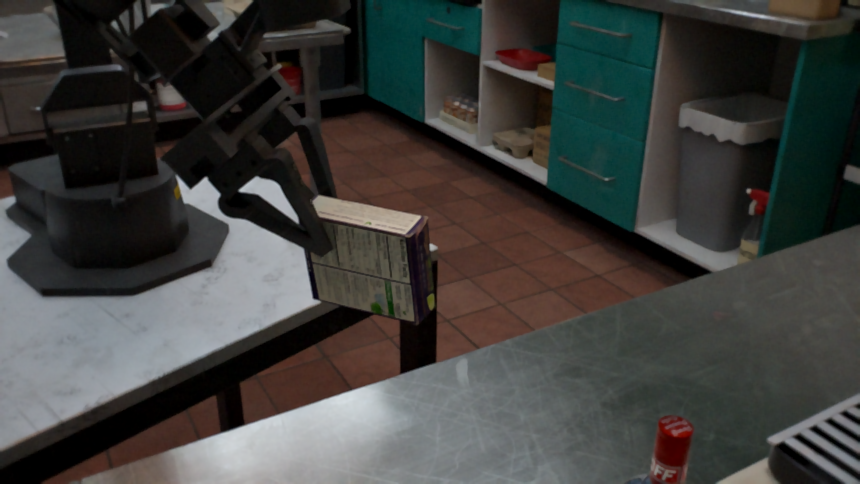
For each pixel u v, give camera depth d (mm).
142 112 775
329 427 558
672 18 2456
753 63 2733
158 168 796
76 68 726
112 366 616
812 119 2155
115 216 730
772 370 625
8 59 1656
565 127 2958
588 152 2871
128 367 615
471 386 604
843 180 2261
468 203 3267
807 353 648
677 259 2699
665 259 2751
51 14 1825
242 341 657
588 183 2908
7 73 1661
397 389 600
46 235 818
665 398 591
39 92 3559
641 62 2543
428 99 3925
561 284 2621
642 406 582
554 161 3063
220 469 518
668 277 2666
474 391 598
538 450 537
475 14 3333
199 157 429
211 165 461
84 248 740
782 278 769
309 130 523
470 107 3733
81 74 724
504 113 3572
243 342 658
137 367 615
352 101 4459
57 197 728
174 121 3990
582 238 2955
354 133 4144
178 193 792
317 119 2111
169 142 3984
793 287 752
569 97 2901
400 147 3933
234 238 834
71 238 736
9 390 587
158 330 665
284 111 523
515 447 539
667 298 731
